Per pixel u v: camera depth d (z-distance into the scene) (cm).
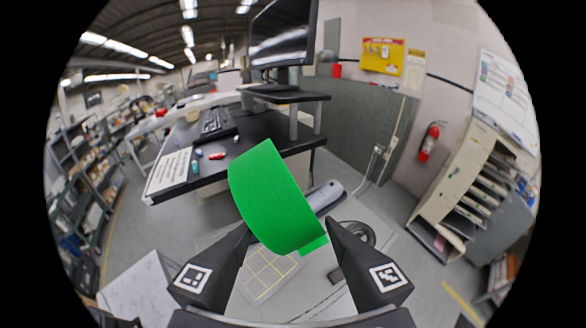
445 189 66.8
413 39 73.3
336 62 173.1
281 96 36.3
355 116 157.5
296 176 100.2
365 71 144.3
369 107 136.1
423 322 35.0
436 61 67.3
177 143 46.8
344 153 195.8
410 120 107.7
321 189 45.9
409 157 138.4
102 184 105.5
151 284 19.5
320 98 39.7
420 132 116.6
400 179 157.7
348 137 179.5
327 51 161.9
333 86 167.0
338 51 160.1
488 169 35.5
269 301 24.1
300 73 241.2
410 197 141.5
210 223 118.9
